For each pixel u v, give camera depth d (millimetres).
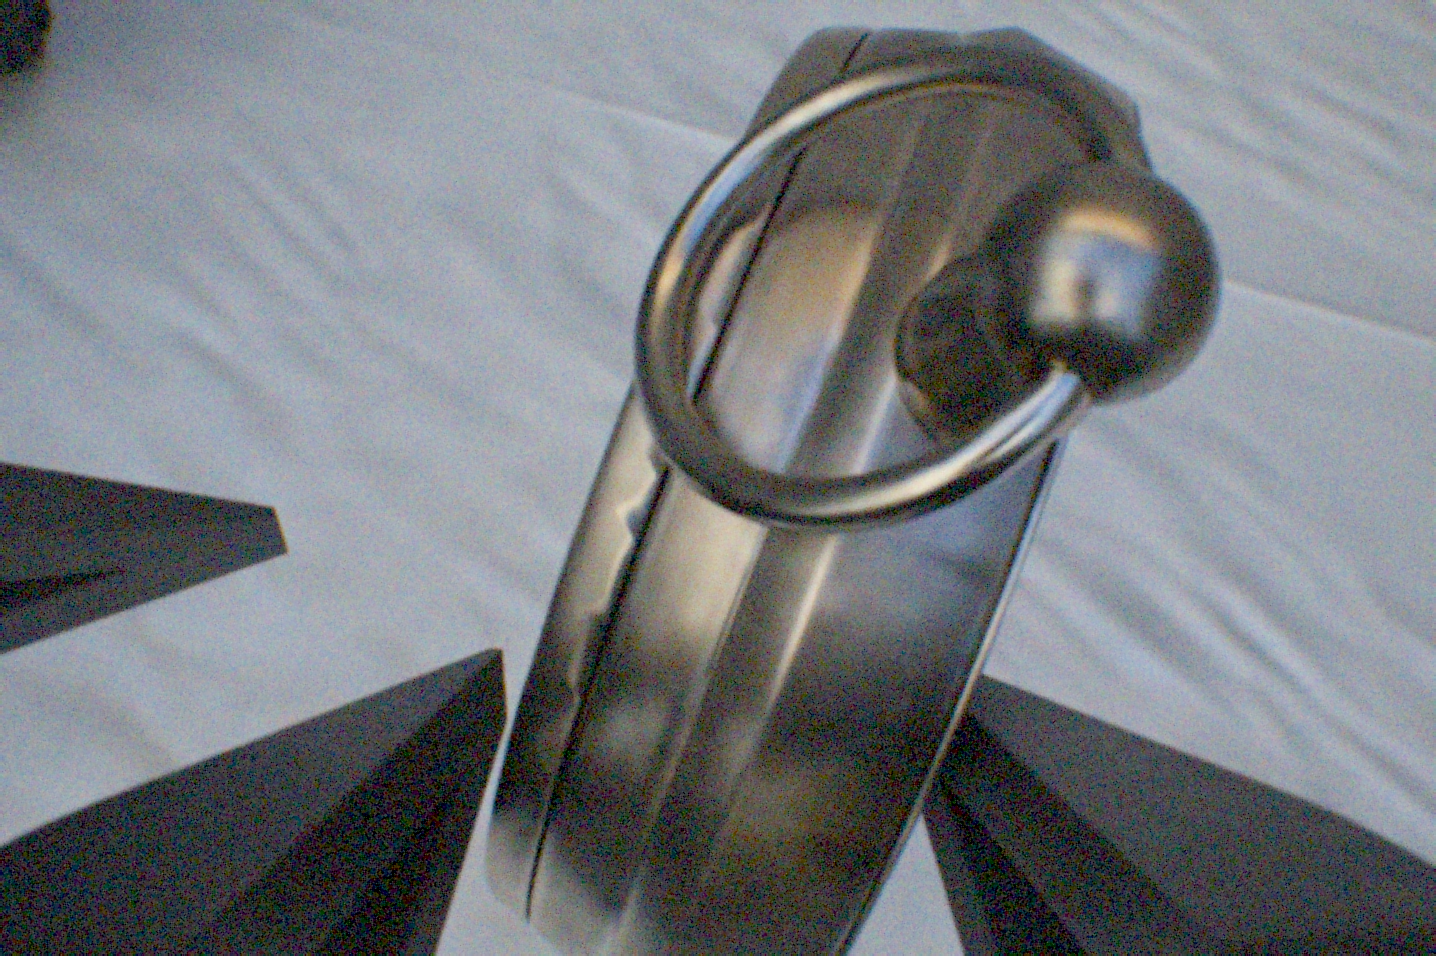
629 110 391
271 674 299
